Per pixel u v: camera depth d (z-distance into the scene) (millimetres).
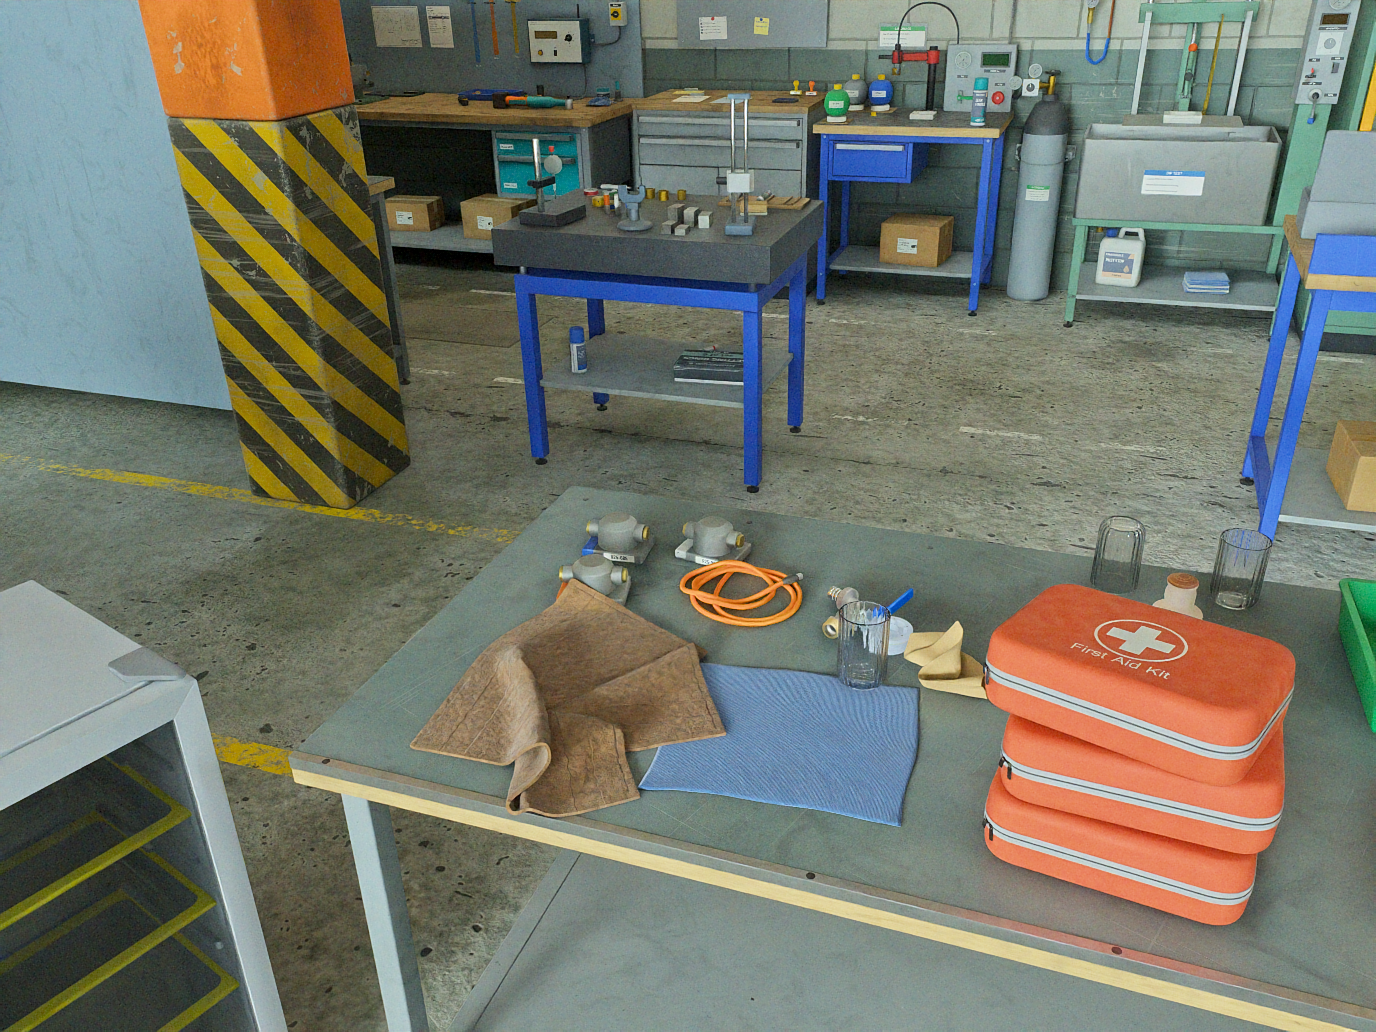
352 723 1457
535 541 1879
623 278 3808
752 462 3883
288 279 3548
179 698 1516
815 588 1723
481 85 6561
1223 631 1155
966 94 5635
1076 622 1174
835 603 1683
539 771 1309
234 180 3455
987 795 1307
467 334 5579
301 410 3763
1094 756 1112
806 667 1540
